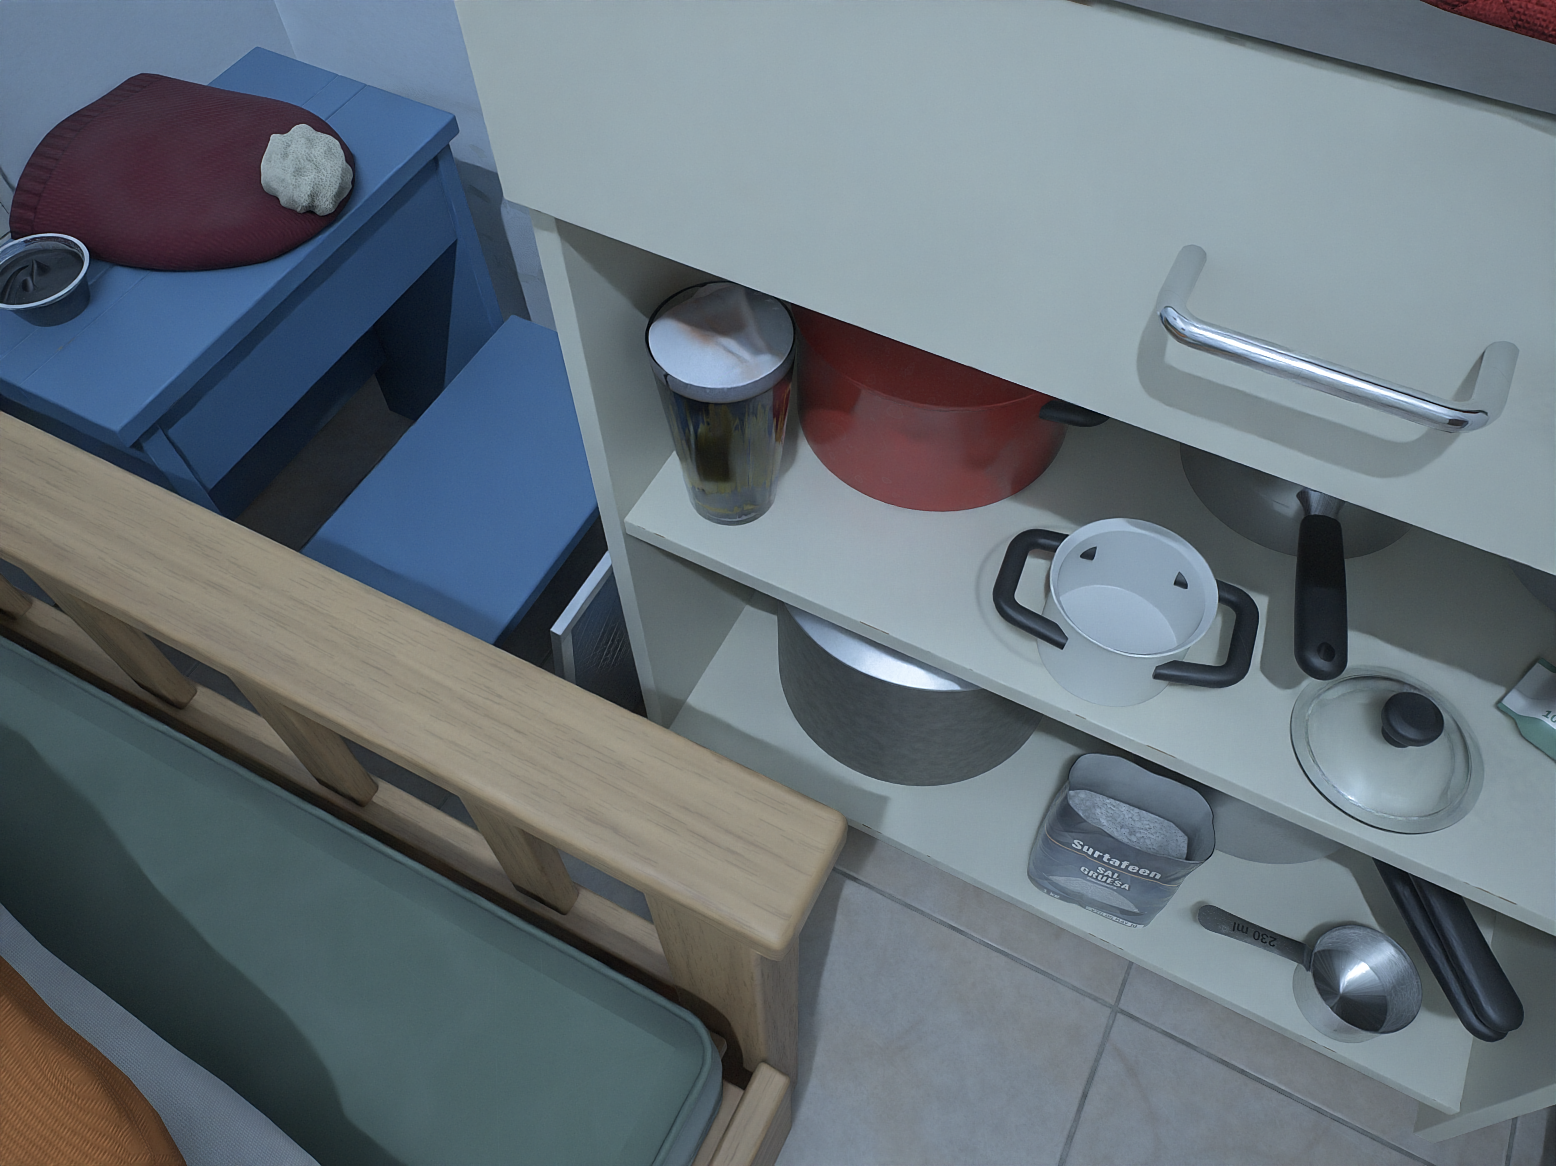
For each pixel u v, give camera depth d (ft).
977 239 1.442
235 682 2.194
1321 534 2.223
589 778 1.601
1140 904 2.988
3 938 1.813
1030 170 1.332
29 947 1.822
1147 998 3.292
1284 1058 3.204
